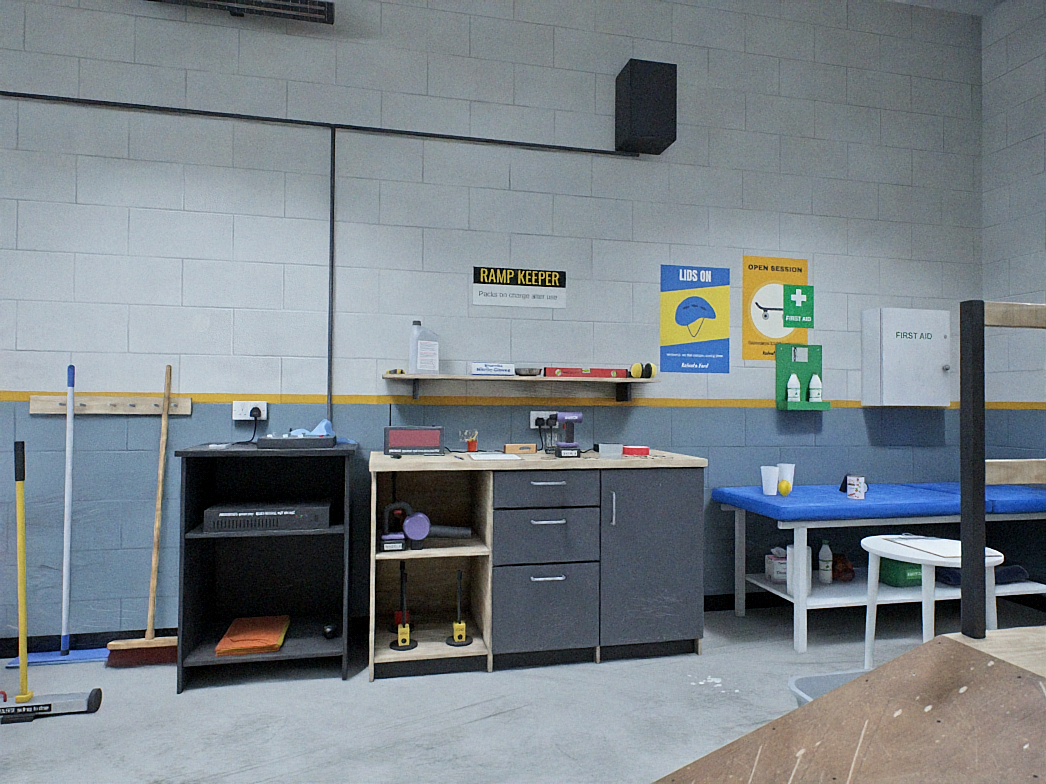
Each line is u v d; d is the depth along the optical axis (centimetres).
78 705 237.0
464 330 335.9
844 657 298.4
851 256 387.2
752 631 331.6
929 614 227.3
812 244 381.6
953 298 402.7
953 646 179.2
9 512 290.0
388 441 303.1
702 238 366.2
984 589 183.5
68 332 296.4
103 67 301.4
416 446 305.9
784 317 376.5
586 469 304.6
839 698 173.9
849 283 386.6
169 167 306.8
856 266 387.9
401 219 329.9
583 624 284.8
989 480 185.0
